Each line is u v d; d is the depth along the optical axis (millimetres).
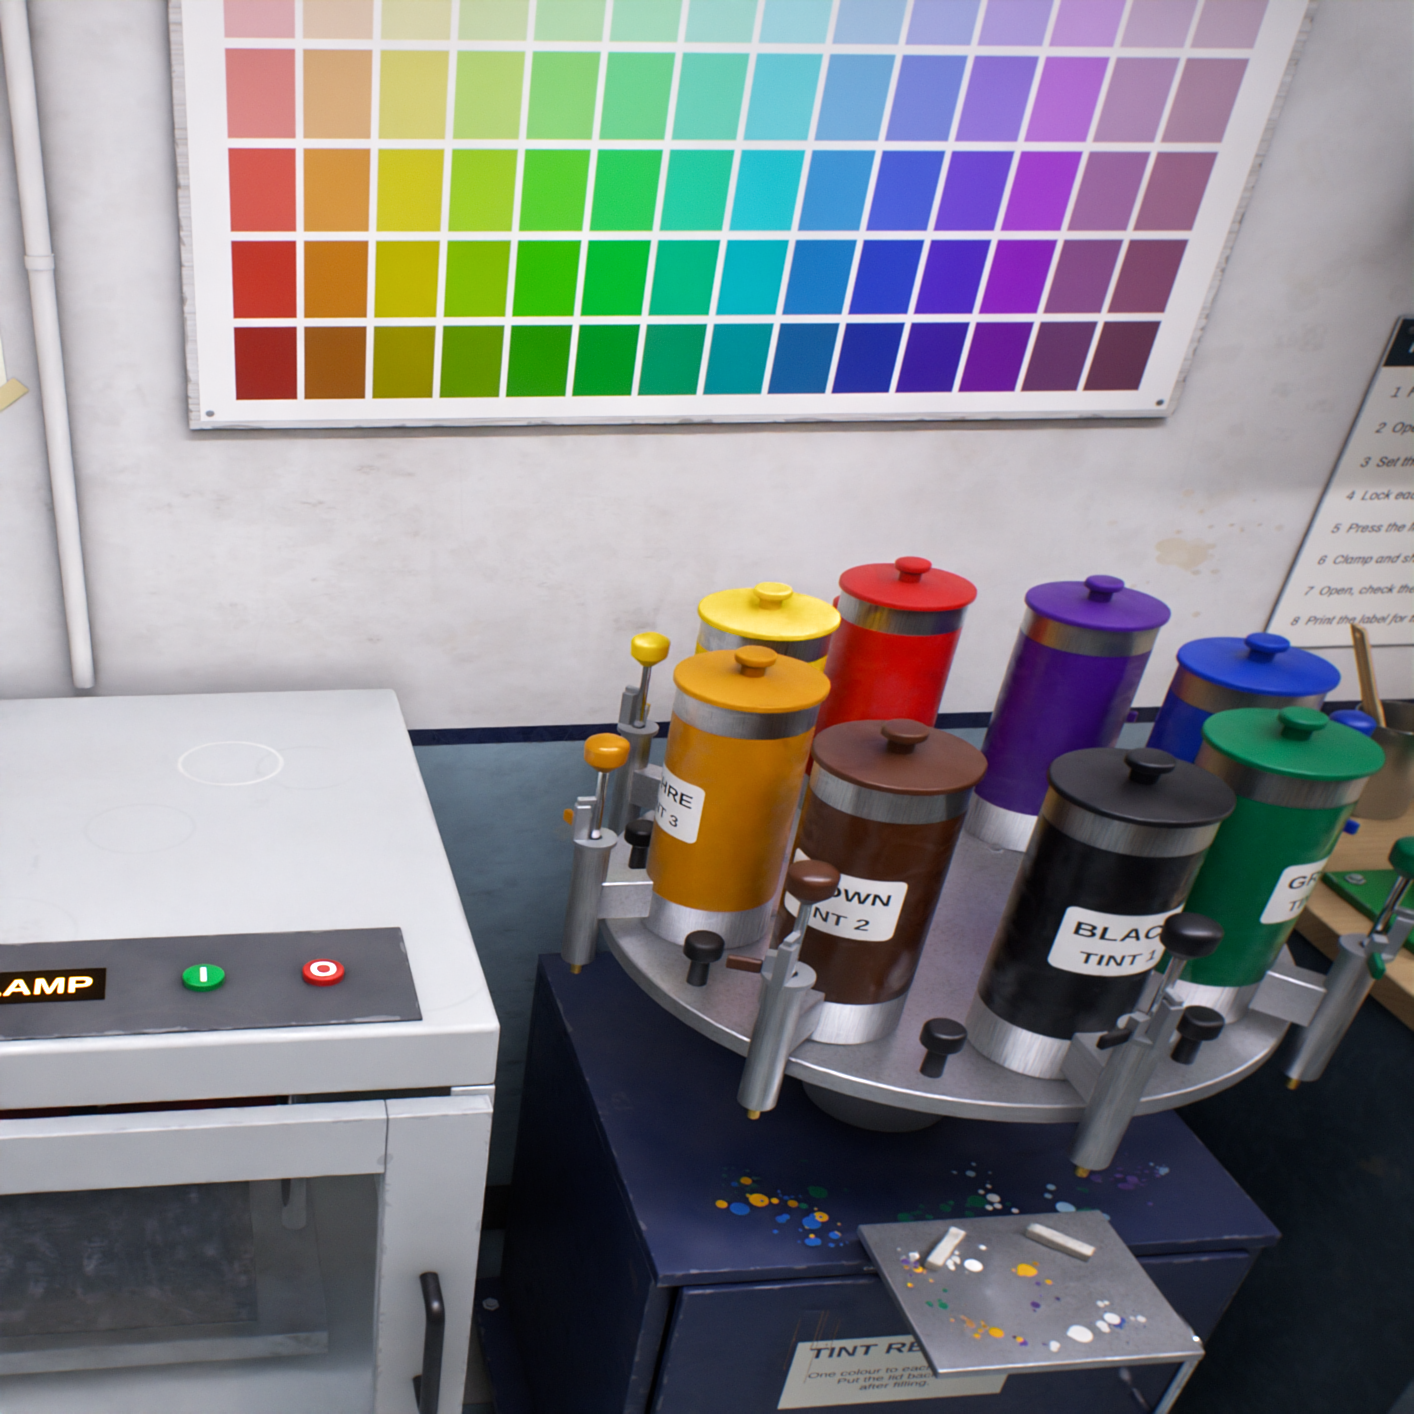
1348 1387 1490
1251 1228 1355
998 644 1648
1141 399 1476
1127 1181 1405
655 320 1383
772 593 1299
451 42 1229
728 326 1393
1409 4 1292
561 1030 1618
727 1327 1343
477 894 1792
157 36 1217
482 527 1505
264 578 1516
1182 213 1370
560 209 1316
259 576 1514
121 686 1575
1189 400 1495
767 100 1278
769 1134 1454
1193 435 1519
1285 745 1105
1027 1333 1204
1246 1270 1395
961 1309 1224
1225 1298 1391
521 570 1538
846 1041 1194
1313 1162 1522
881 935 1127
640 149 1292
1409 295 1451
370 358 1379
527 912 1816
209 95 1235
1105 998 1110
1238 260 1414
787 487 1511
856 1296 1334
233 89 1234
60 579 1496
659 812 1272
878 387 1443
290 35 1215
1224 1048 1201
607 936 1345
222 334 1353
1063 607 1337
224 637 1552
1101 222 1368
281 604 1535
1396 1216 1417
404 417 1416
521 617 1571
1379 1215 1438
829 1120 1473
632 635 1597
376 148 1272
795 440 1481
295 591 1528
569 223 1324
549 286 1355
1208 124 1325
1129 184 1350
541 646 1595
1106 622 1310
